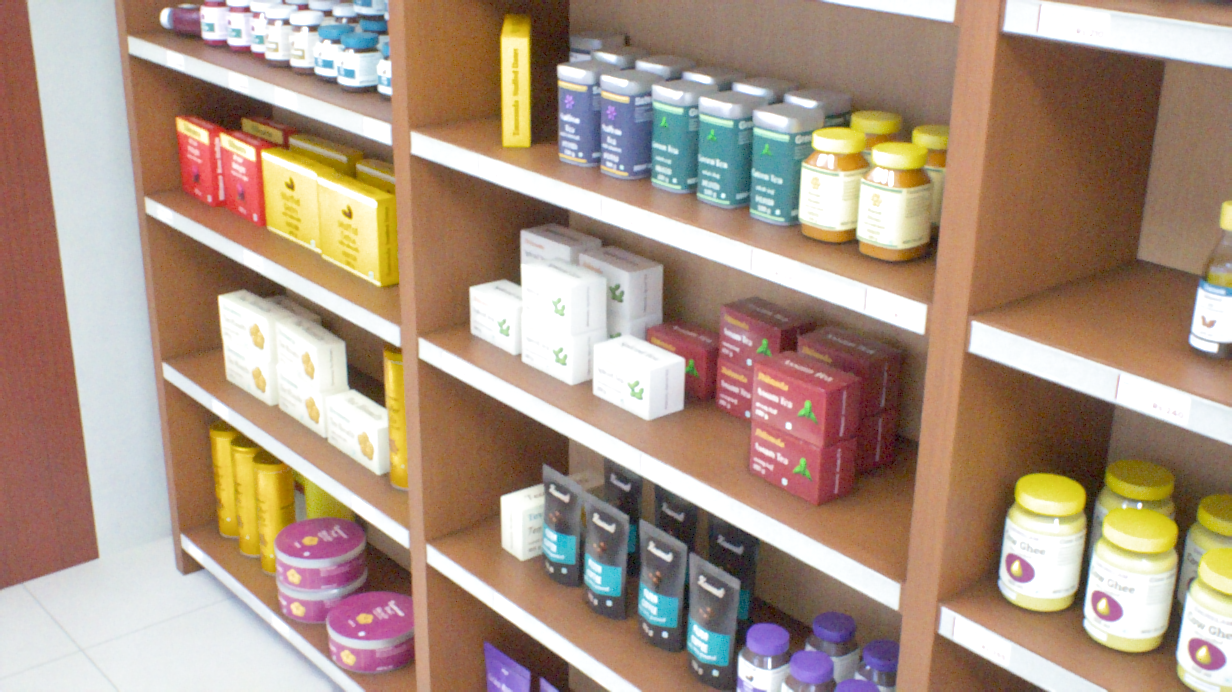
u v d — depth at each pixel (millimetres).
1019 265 1575
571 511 2374
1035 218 1569
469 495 2593
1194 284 1643
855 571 1754
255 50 2795
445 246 2404
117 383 3482
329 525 3190
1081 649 1577
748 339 2073
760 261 1757
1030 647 1579
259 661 3185
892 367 1943
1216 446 1707
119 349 3460
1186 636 1501
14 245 3231
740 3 2129
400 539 2623
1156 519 1564
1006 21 1422
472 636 2696
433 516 2553
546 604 2370
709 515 2270
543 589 2412
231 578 3279
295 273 2705
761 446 1931
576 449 2701
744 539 2225
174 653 3209
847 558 1760
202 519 3498
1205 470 1725
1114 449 1815
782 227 1826
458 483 2568
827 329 2020
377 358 3201
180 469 3422
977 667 1766
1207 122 1626
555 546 2403
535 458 2669
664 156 1962
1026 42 1469
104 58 3240
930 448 1619
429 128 2295
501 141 2222
